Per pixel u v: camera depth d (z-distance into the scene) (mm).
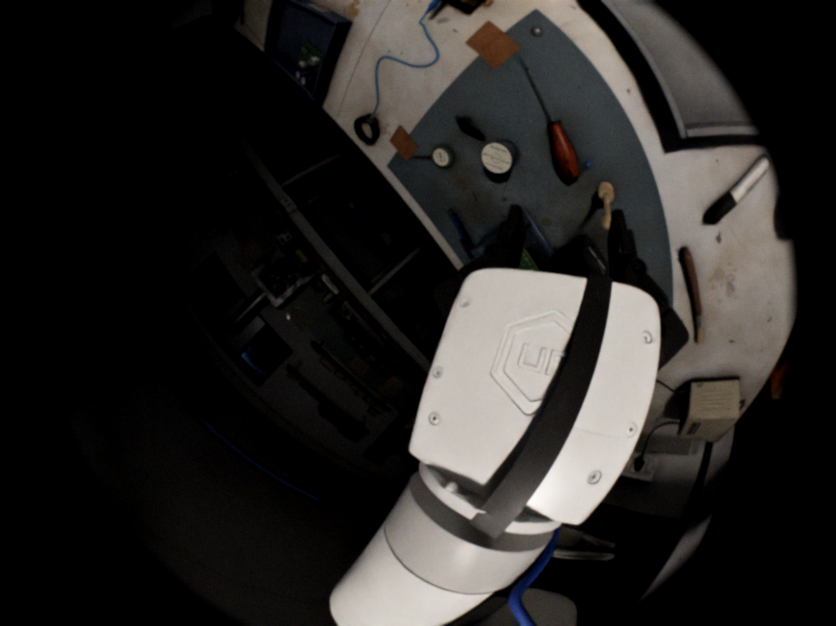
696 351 147
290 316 1948
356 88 278
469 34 124
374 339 1850
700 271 112
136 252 858
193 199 1374
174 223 1255
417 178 378
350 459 2050
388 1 101
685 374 178
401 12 118
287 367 1761
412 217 1714
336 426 1876
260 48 232
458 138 265
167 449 374
